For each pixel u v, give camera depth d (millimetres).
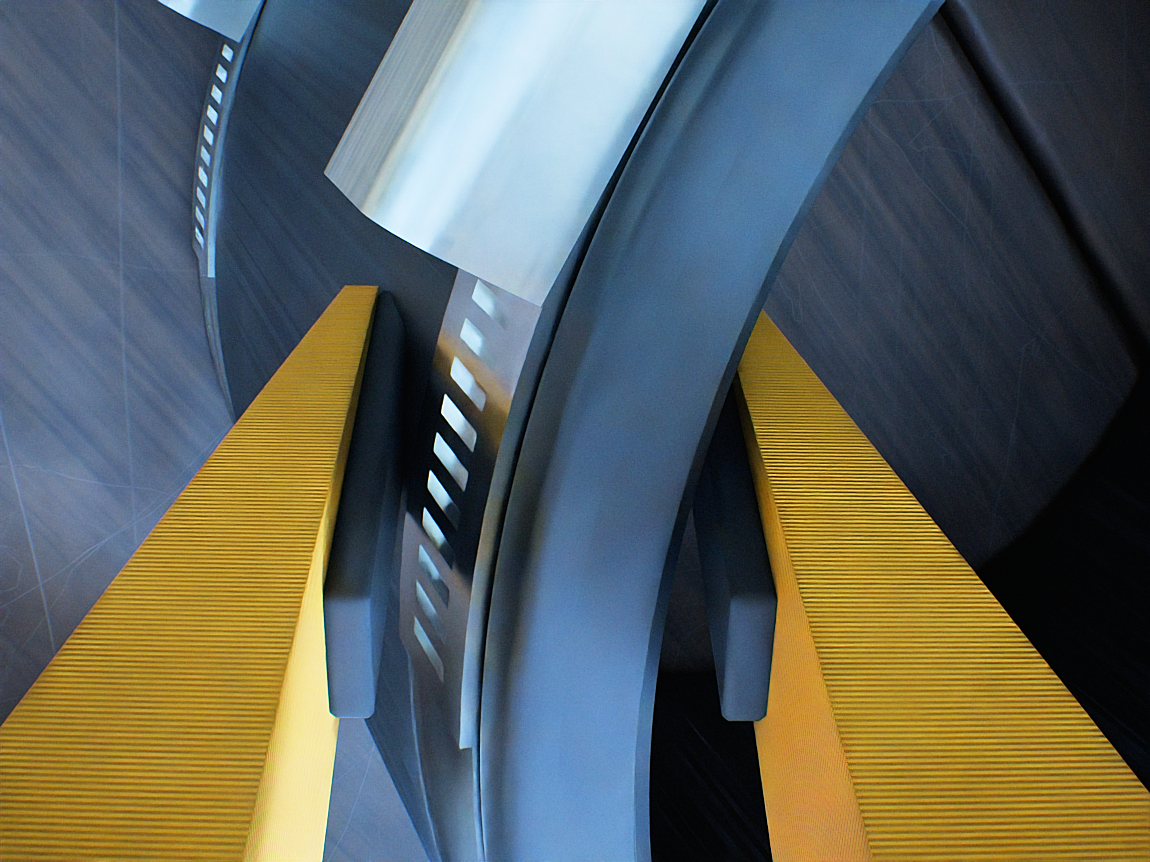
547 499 79
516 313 83
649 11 76
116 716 62
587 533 79
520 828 83
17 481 186
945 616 70
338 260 117
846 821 61
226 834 56
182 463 191
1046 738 62
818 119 77
